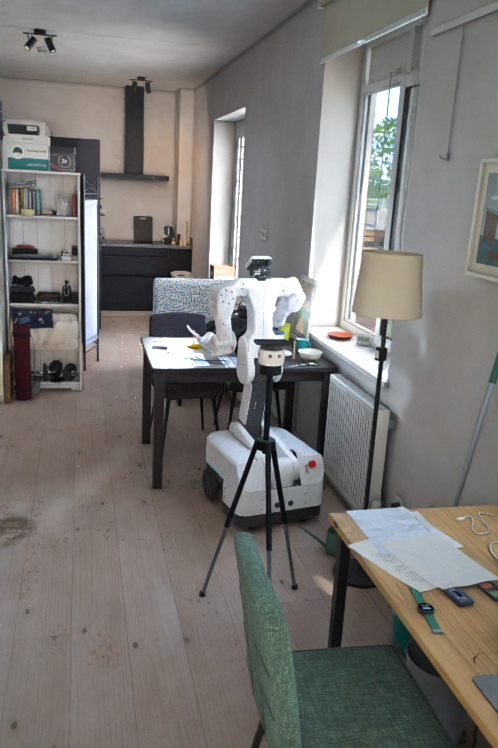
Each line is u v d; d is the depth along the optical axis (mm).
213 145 8206
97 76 8756
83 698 2497
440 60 3048
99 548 3509
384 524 2280
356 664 2026
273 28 5589
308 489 3806
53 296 5838
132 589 3173
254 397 3958
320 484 3835
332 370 4241
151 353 4341
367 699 1887
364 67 4498
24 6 5326
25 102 9416
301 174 4962
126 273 9710
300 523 3883
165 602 3088
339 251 4824
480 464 2767
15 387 5715
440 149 3052
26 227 5841
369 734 1770
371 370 3795
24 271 5933
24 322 5626
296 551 3581
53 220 5872
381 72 4299
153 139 9891
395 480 3517
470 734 2429
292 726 1626
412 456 3334
